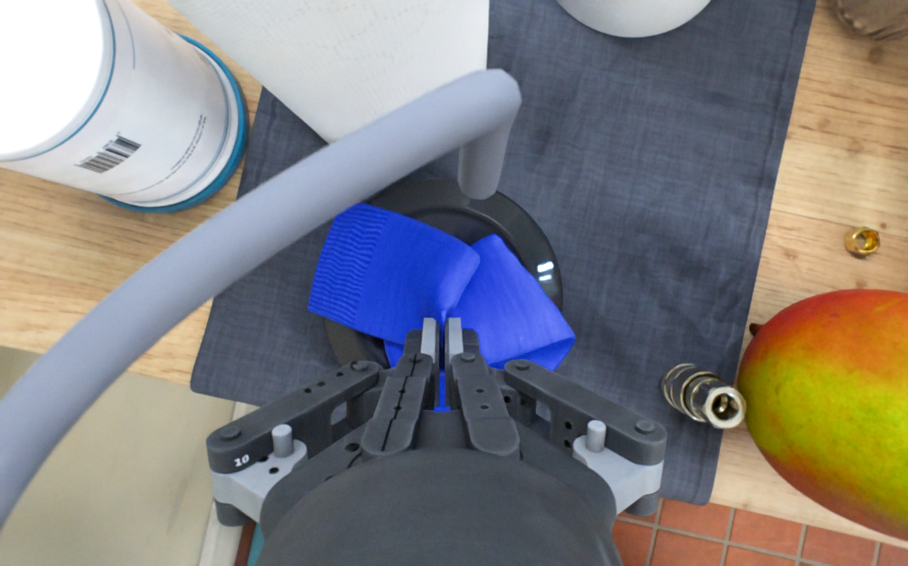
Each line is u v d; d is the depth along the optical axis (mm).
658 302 304
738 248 304
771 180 305
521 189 305
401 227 255
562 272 305
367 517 84
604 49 307
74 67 197
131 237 306
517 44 307
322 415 161
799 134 307
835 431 209
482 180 69
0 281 306
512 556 77
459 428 150
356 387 172
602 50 307
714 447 302
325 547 81
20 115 197
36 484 577
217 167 295
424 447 142
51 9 197
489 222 262
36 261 306
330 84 179
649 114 306
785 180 306
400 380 163
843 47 308
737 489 303
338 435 177
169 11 309
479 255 260
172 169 264
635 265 305
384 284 249
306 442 158
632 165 306
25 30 197
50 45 197
